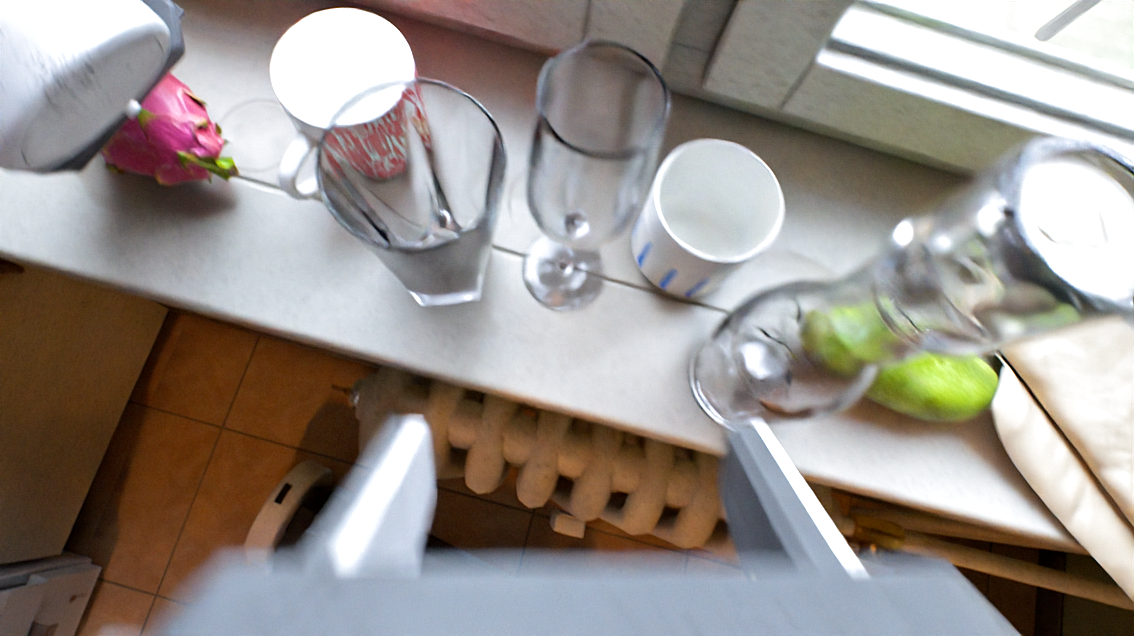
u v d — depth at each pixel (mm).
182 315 1327
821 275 468
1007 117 399
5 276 841
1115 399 449
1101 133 403
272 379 1310
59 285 939
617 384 432
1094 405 441
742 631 67
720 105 498
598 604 70
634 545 1290
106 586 1180
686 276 400
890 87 398
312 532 1016
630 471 659
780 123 499
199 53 469
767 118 497
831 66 396
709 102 498
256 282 427
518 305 440
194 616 68
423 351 426
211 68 466
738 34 388
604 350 437
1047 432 438
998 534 924
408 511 124
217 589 72
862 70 397
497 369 427
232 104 460
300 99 413
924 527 1103
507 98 482
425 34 491
